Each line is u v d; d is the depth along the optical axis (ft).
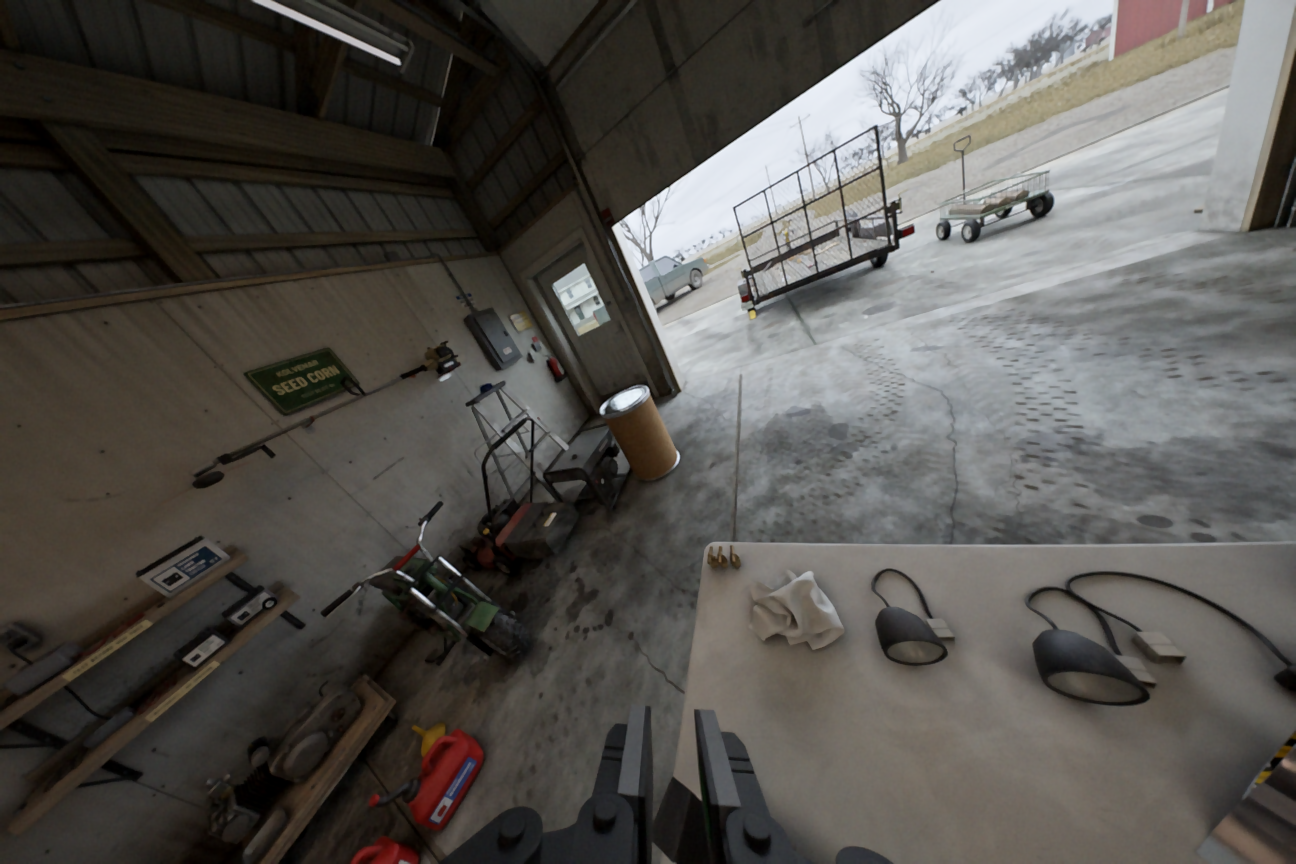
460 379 8.929
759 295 12.837
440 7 7.931
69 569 3.580
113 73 4.619
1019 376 4.916
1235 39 18.053
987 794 0.911
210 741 4.128
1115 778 0.829
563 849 0.183
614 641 4.309
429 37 6.593
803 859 0.174
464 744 3.605
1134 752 0.847
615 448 8.050
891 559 1.609
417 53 8.362
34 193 4.172
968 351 6.010
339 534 5.891
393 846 3.007
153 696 3.646
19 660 3.190
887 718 1.148
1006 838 0.836
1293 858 0.609
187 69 5.707
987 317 6.645
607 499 7.017
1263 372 3.275
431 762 3.487
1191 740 0.816
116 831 3.388
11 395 3.504
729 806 0.197
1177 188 7.356
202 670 3.693
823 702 1.269
